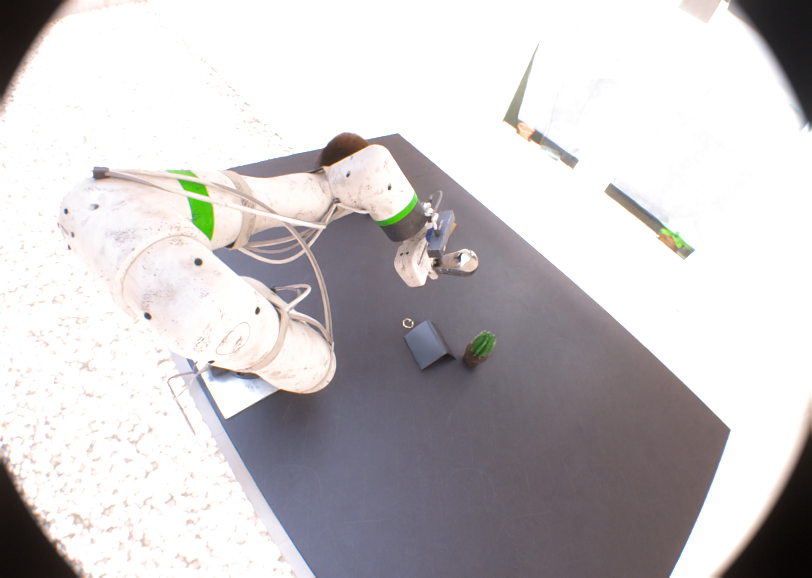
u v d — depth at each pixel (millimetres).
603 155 1319
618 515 914
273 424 869
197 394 869
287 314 510
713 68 2802
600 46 2704
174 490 1331
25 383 1389
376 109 2067
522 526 850
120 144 2490
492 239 1531
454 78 1626
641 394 1199
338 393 958
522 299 1348
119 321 1696
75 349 1552
